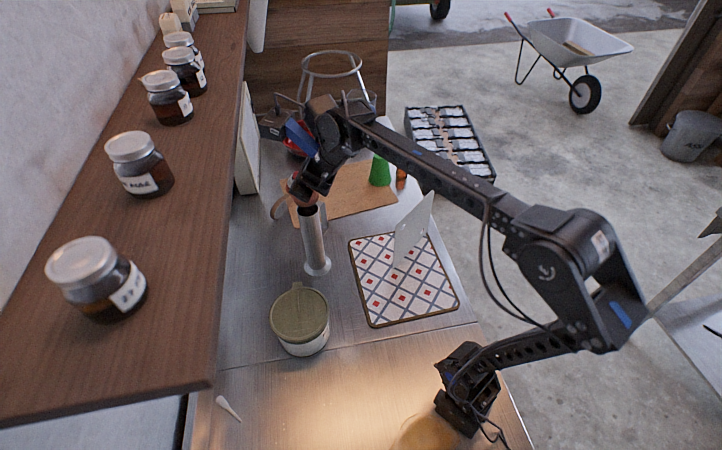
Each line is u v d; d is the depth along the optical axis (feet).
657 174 8.889
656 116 9.954
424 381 2.681
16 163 1.324
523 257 1.243
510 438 2.428
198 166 1.692
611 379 5.513
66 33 1.725
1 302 1.183
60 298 1.206
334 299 3.156
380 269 3.361
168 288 1.233
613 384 5.462
